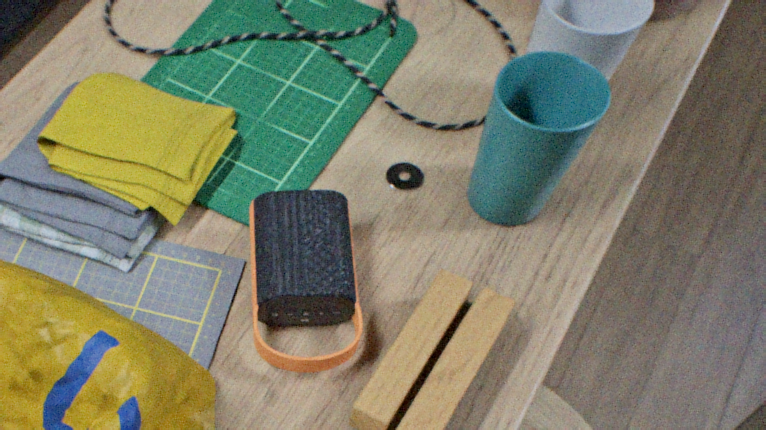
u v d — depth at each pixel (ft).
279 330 1.774
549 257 1.872
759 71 6.723
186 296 1.806
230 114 2.044
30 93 2.125
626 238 5.916
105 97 1.940
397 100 2.121
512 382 1.710
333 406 1.681
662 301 5.646
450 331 1.710
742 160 6.266
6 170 1.851
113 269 1.842
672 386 5.319
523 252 1.879
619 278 5.743
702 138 6.380
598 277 5.748
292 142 2.034
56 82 2.146
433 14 2.279
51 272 1.836
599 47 1.792
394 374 1.589
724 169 6.225
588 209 1.940
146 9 2.288
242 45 2.203
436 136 2.059
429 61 2.190
